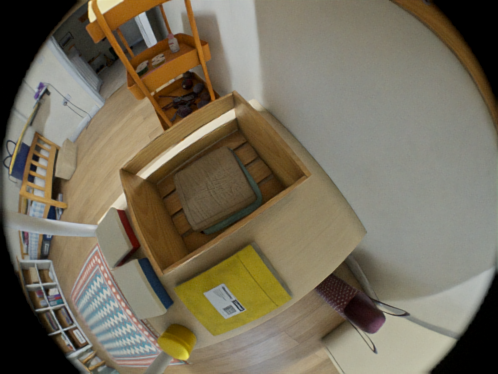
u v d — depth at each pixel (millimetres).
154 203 326
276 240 369
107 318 421
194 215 358
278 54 253
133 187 264
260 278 322
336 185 411
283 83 320
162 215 333
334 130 291
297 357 465
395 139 166
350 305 522
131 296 242
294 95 322
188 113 673
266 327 546
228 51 378
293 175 293
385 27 54
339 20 96
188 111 666
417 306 178
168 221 345
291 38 191
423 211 157
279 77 314
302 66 234
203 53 362
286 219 383
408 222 205
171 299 311
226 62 444
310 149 422
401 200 209
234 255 341
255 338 523
